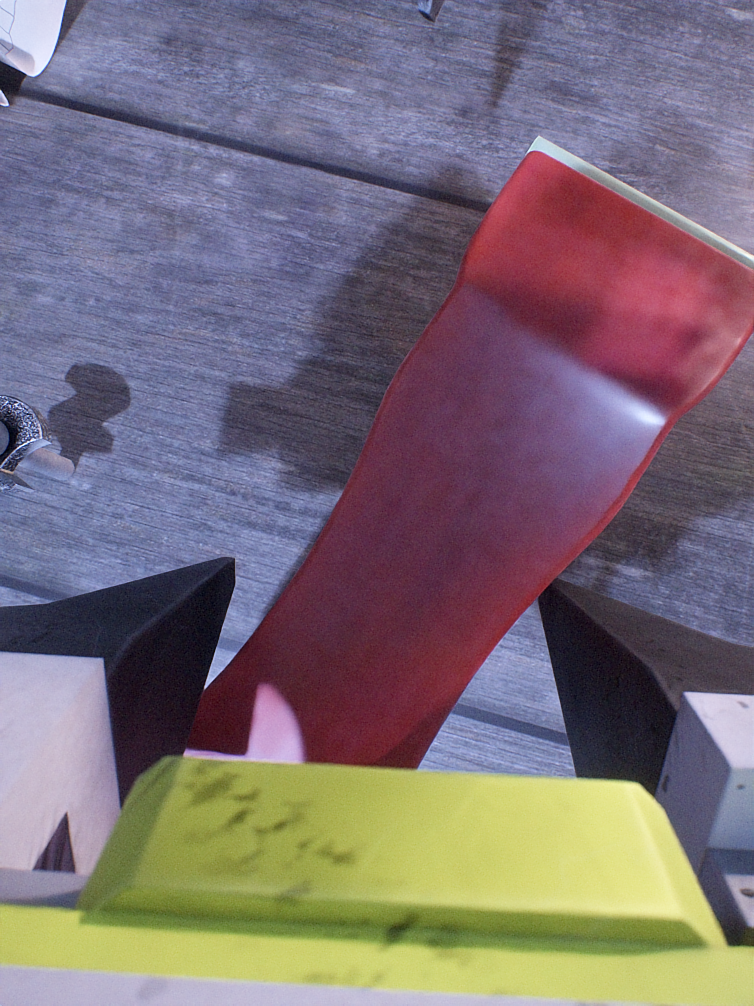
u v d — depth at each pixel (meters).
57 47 0.260
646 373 0.120
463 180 0.251
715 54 0.259
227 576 0.127
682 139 0.253
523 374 0.120
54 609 0.088
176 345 0.242
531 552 0.115
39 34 0.254
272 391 0.239
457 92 0.256
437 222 0.248
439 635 0.114
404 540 0.116
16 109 0.256
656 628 0.096
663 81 0.257
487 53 0.259
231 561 0.129
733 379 0.239
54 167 0.252
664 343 0.124
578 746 0.103
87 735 0.067
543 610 0.129
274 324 0.243
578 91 0.256
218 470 0.235
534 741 0.221
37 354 0.241
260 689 0.114
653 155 0.252
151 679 0.086
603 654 0.094
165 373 0.240
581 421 0.118
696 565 0.230
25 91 0.257
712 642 0.091
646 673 0.079
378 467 0.118
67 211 0.249
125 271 0.246
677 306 0.127
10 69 0.258
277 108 0.256
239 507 0.233
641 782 0.079
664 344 0.123
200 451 0.236
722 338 0.125
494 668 0.225
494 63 0.258
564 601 0.115
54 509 0.233
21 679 0.066
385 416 0.120
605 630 0.094
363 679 0.113
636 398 0.118
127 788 0.079
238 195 0.250
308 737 0.112
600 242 0.130
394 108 0.256
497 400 0.119
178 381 0.240
